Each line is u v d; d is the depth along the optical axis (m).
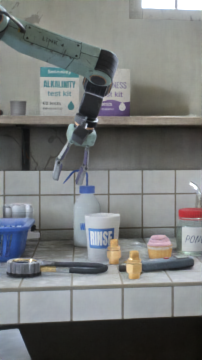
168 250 1.436
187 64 1.801
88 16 1.756
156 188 1.777
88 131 1.092
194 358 1.806
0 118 1.522
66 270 1.240
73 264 1.332
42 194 1.727
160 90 1.789
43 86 1.611
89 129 1.163
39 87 1.735
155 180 1.777
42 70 1.610
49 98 1.614
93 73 1.074
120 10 1.770
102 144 1.763
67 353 1.748
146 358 1.784
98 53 1.079
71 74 1.624
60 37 1.053
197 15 1.847
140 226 1.770
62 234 1.735
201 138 1.808
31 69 1.731
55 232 1.732
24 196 1.719
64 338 1.747
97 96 1.147
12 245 1.383
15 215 1.568
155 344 1.788
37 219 1.724
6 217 1.561
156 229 1.778
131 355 1.777
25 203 1.719
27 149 1.722
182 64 1.799
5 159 1.720
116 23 1.768
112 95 1.641
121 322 1.772
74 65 1.063
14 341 1.019
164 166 1.791
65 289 1.156
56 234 1.733
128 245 1.635
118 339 1.771
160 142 1.789
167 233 1.783
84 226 1.601
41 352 1.737
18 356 0.946
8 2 1.721
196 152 1.806
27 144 1.722
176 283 1.189
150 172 1.775
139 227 1.770
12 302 1.141
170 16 1.834
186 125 1.619
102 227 1.395
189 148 1.803
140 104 1.780
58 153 1.743
